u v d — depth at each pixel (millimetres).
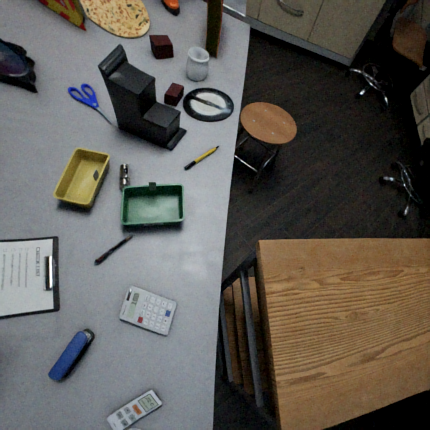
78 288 661
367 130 2380
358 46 2314
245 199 1779
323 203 1949
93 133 783
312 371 600
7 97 738
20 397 564
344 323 654
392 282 732
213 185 855
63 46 834
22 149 707
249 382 1039
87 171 743
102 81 842
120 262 716
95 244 705
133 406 603
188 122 894
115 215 743
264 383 1054
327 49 2358
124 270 714
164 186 759
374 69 2544
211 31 930
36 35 817
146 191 762
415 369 684
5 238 635
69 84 804
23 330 594
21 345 586
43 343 598
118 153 791
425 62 2395
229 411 1410
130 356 659
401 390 654
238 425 1398
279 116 1393
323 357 616
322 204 1944
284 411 557
